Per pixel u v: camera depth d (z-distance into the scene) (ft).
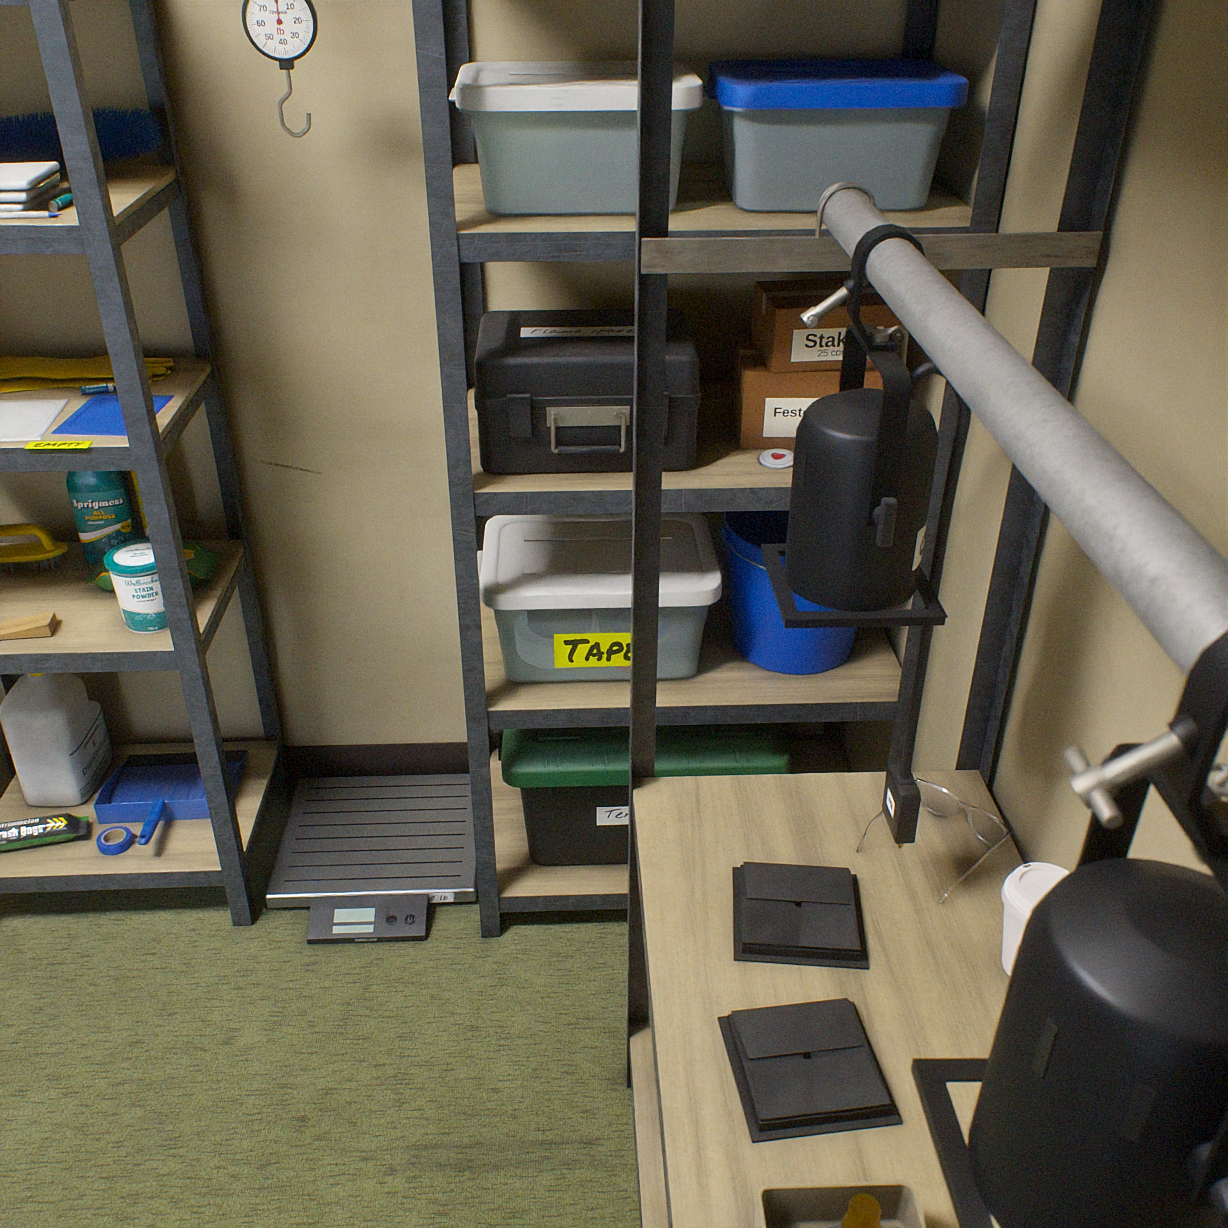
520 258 5.413
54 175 5.778
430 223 5.312
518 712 6.679
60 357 7.145
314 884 7.723
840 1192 3.690
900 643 7.129
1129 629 4.249
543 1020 6.987
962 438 3.963
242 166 6.641
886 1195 3.706
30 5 4.982
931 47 6.365
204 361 7.016
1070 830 4.783
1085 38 4.535
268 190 6.709
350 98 6.487
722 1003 4.510
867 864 5.144
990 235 4.287
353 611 8.098
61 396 6.535
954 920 4.870
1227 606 1.806
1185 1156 1.918
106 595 7.081
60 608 6.956
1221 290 3.634
